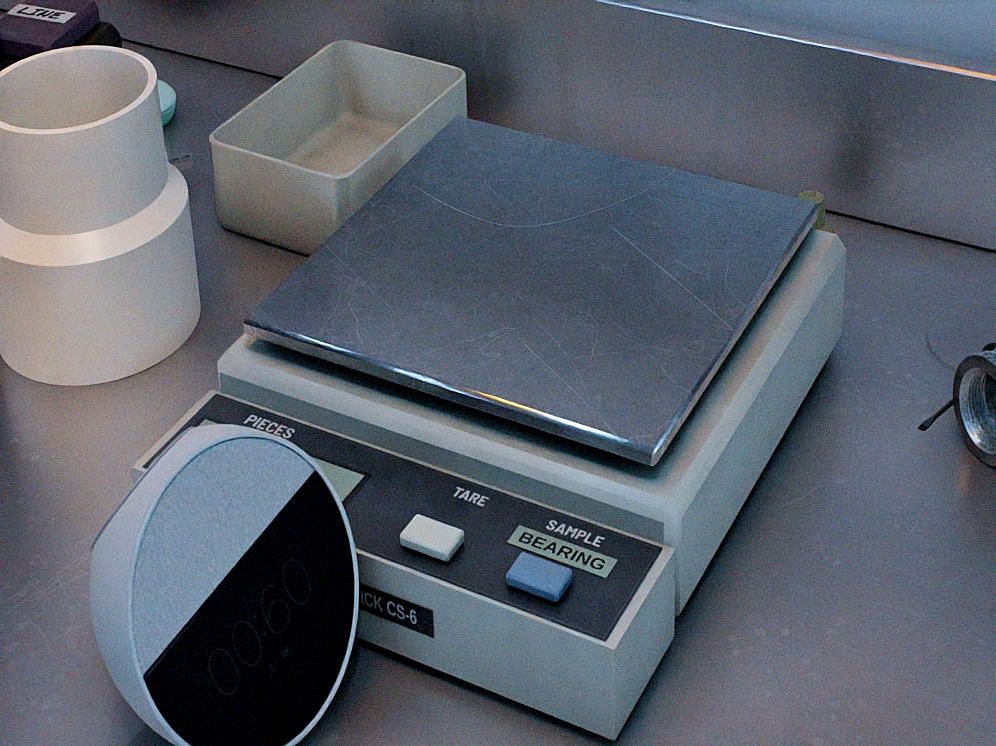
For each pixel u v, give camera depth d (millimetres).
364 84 1202
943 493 881
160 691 716
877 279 1038
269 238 1093
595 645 735
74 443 944
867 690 776
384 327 865
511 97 1186
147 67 995
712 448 812
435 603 774
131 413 964
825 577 835
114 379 988
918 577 832
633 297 877
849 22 1083
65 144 939
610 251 913
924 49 1045
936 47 1061
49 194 950
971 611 813
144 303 982
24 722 782
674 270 895
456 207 955
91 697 793
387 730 769
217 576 733
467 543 787
